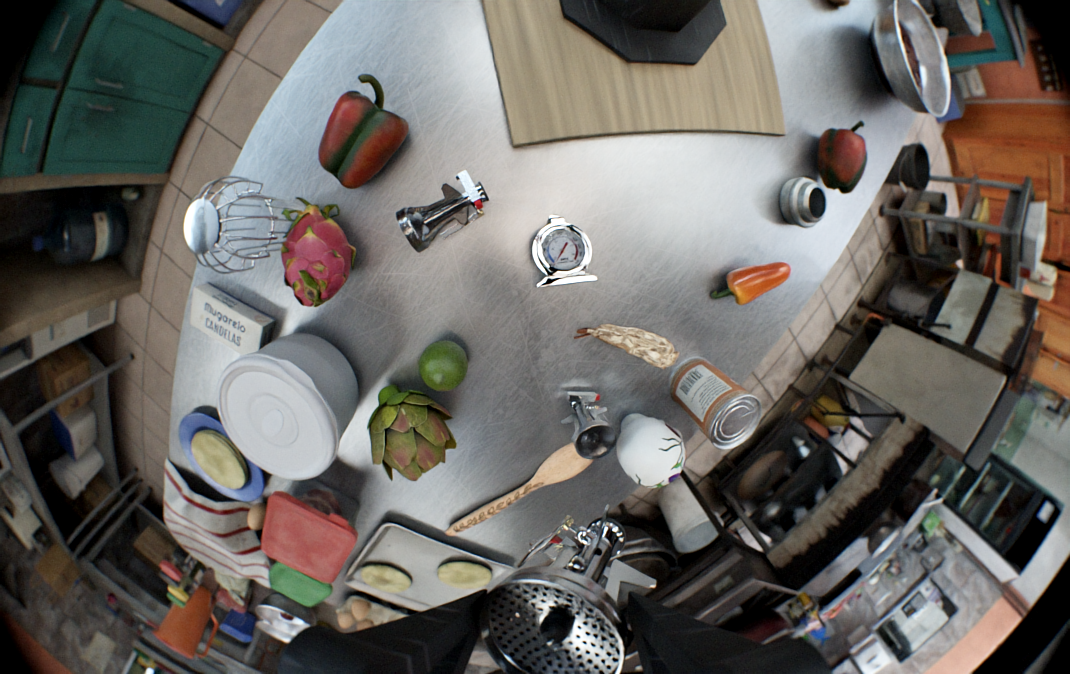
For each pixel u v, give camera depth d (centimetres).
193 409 36.3
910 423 92.9
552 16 23.6
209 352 33.6
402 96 26.6
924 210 103.5
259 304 32.6
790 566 109.3
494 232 33.6
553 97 27.4
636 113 28.7
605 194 33.2
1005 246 56.7
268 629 62.3
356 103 20.8
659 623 7.0
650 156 31.9
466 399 40.8
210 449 37.1
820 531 107.3
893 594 144.4
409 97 26.8
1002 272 64.8
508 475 46.5
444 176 30.6
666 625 6.9
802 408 152.4
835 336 156.7
